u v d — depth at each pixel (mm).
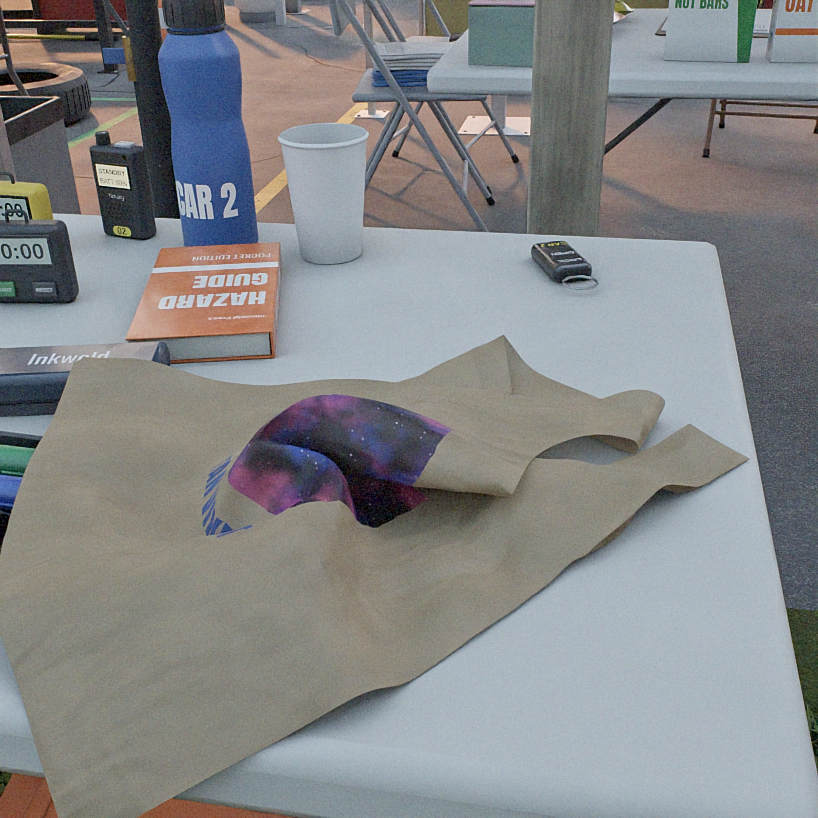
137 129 4492
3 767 452
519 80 1664
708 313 784
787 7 1622
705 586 496
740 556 516
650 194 3481
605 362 714
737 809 384
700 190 3507
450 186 3619
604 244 926
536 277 859
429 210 3383
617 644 462
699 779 394
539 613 482
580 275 841
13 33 7094
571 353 728
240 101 880
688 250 907
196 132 866
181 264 843
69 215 1039
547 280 852
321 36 6659
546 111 1206
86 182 3772
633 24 2061
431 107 3267
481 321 781
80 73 4647
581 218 1261
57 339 770
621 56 1751
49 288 818
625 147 4031
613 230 3163
